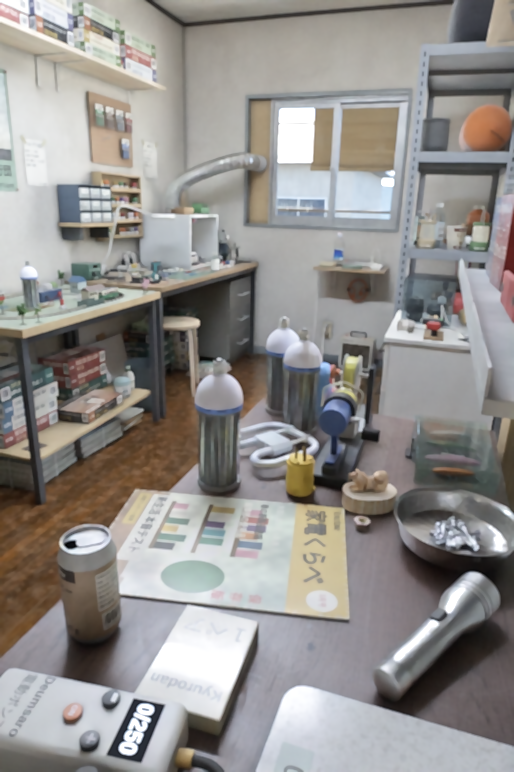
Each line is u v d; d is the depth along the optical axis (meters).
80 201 2.776
